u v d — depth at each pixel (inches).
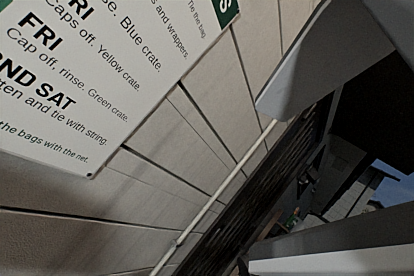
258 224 62.14
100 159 12.87
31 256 13.10
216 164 24.60
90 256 17.00
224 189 30.29
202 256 41.14
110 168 14.08
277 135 35.03
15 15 7.46
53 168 11.31
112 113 11.93
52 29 8.33
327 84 3.49
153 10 10.70
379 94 45.96
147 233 21.44
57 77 9.23
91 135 11.69
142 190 17.49
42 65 8.67
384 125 51.57
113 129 12.48
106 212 15.79
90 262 17.37
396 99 43.72
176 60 13.21
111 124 12.23
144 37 11.06
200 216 26.83
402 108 44.23
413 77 37.82
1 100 8.32
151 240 22.74
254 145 28.39
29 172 10.56
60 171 11.67
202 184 24.63
